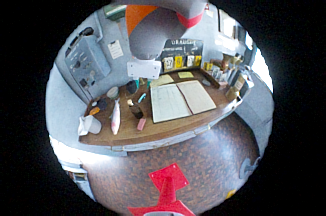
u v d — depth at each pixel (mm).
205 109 262
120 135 260
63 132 135
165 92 351
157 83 419
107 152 568
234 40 181
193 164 727
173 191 312
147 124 276
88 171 571
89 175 503
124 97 397
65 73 154
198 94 314
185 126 248
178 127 250
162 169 754
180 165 761
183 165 752
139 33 91
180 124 256
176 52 361
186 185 530
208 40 281
